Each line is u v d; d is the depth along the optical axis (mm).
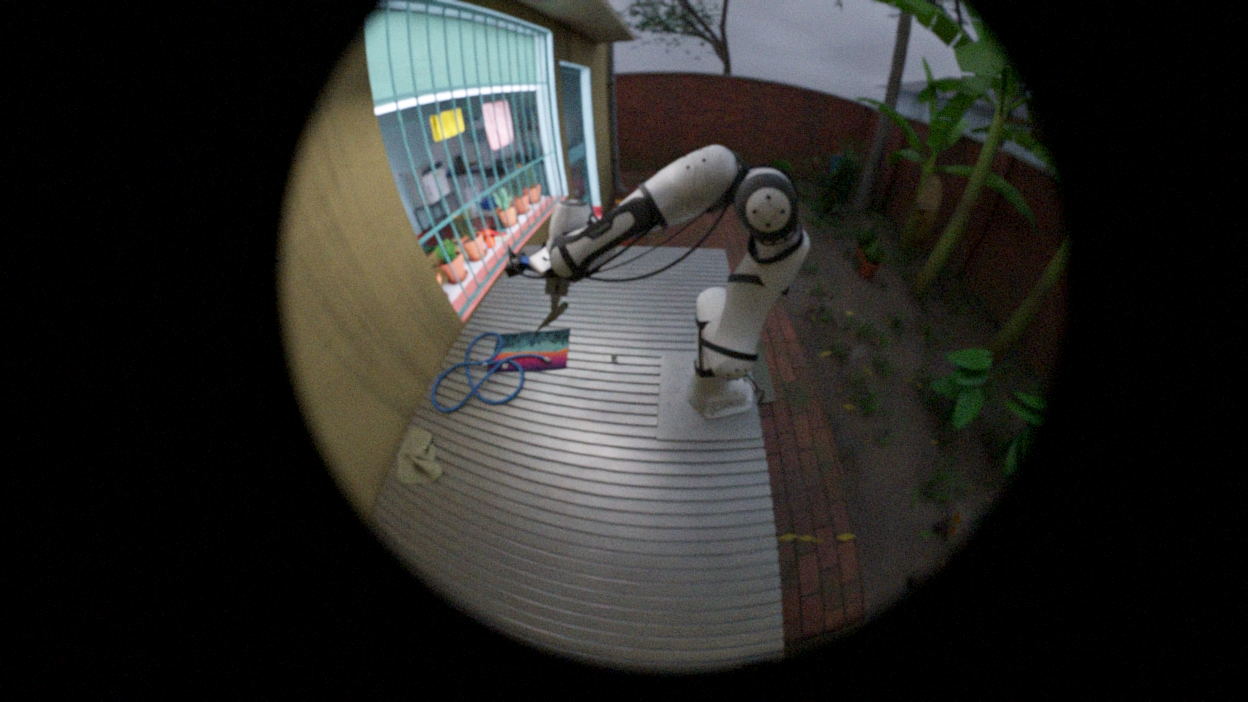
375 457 419
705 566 408
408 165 2625
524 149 3708
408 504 365
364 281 516
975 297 2357
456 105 3081
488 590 263
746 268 499
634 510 530
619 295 1221
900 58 2511
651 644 228
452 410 668
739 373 514
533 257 590
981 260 2257
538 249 1531
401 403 619
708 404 719
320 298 336
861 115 4593
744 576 378
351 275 461
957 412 999
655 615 297
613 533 473
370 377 500
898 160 3617
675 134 5237
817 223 3702
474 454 577
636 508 535
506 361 859
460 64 874
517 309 1115
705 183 424
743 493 569
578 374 875
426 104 2641
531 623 224
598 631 246
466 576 272
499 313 1084
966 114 3198
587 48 2275
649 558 425
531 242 1792
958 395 1090
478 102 3124
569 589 329
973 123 3077
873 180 4048
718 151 414
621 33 2159
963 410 975
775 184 353
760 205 362
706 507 542
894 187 4183
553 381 842
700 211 475
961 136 2313
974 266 2393
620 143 5355
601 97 3081
